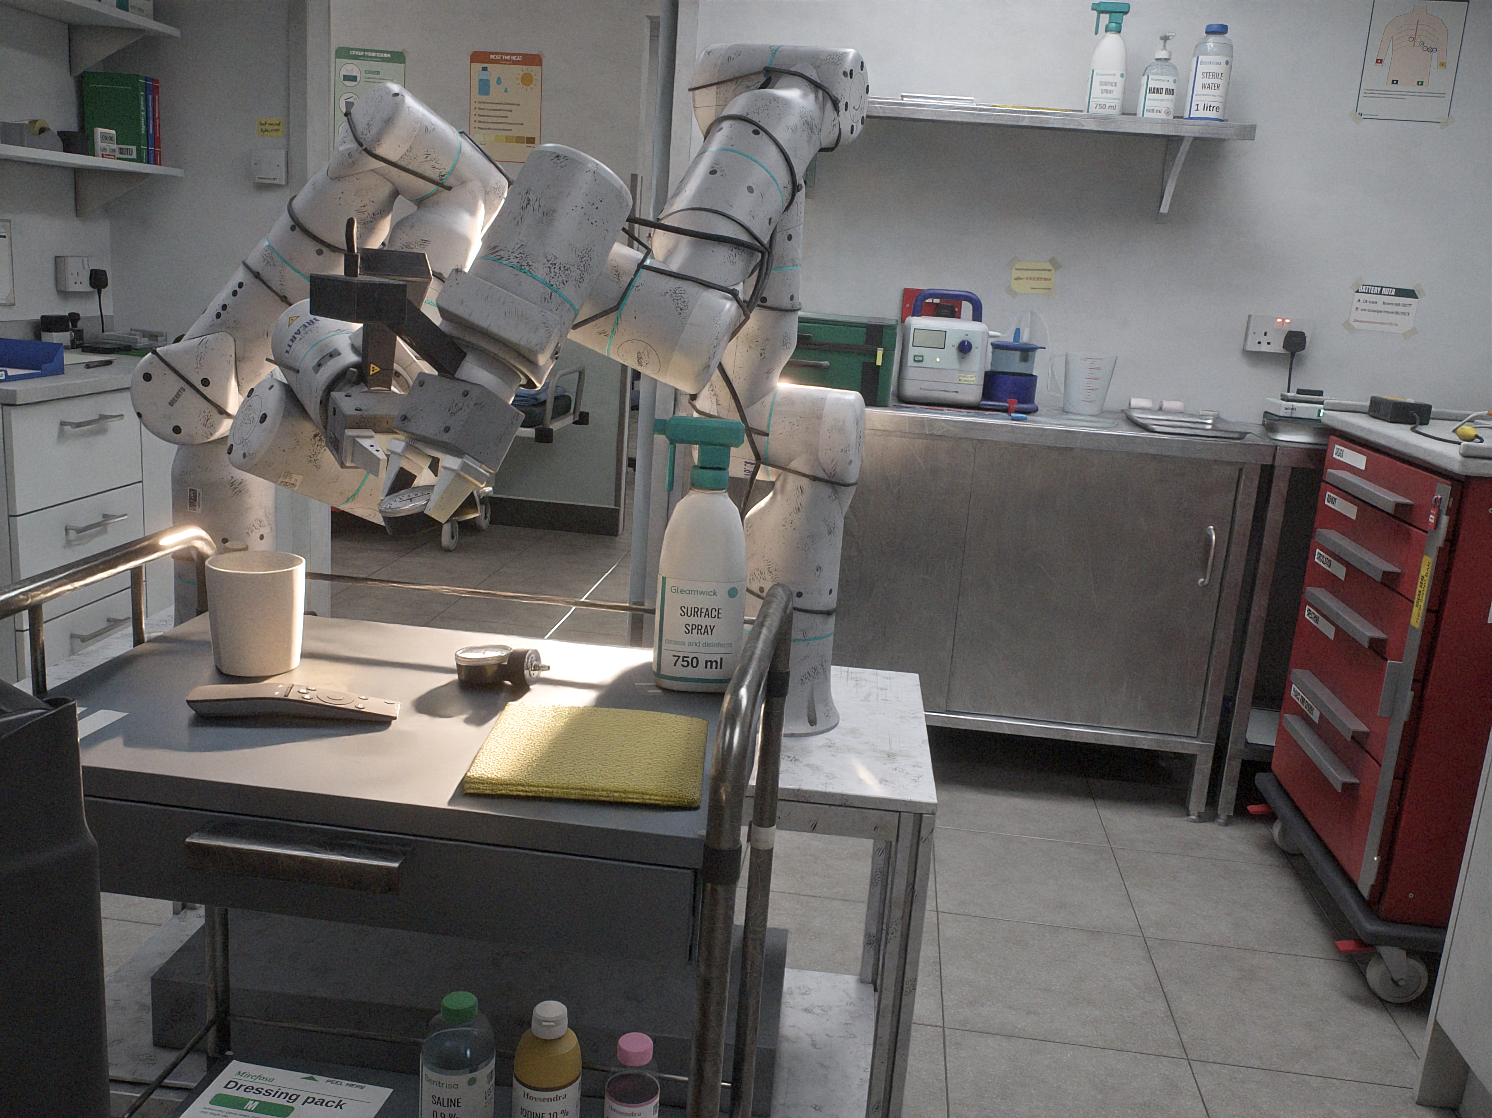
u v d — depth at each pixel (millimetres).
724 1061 1618
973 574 2962
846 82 1358
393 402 1182
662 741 1073
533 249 1058
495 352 1047
